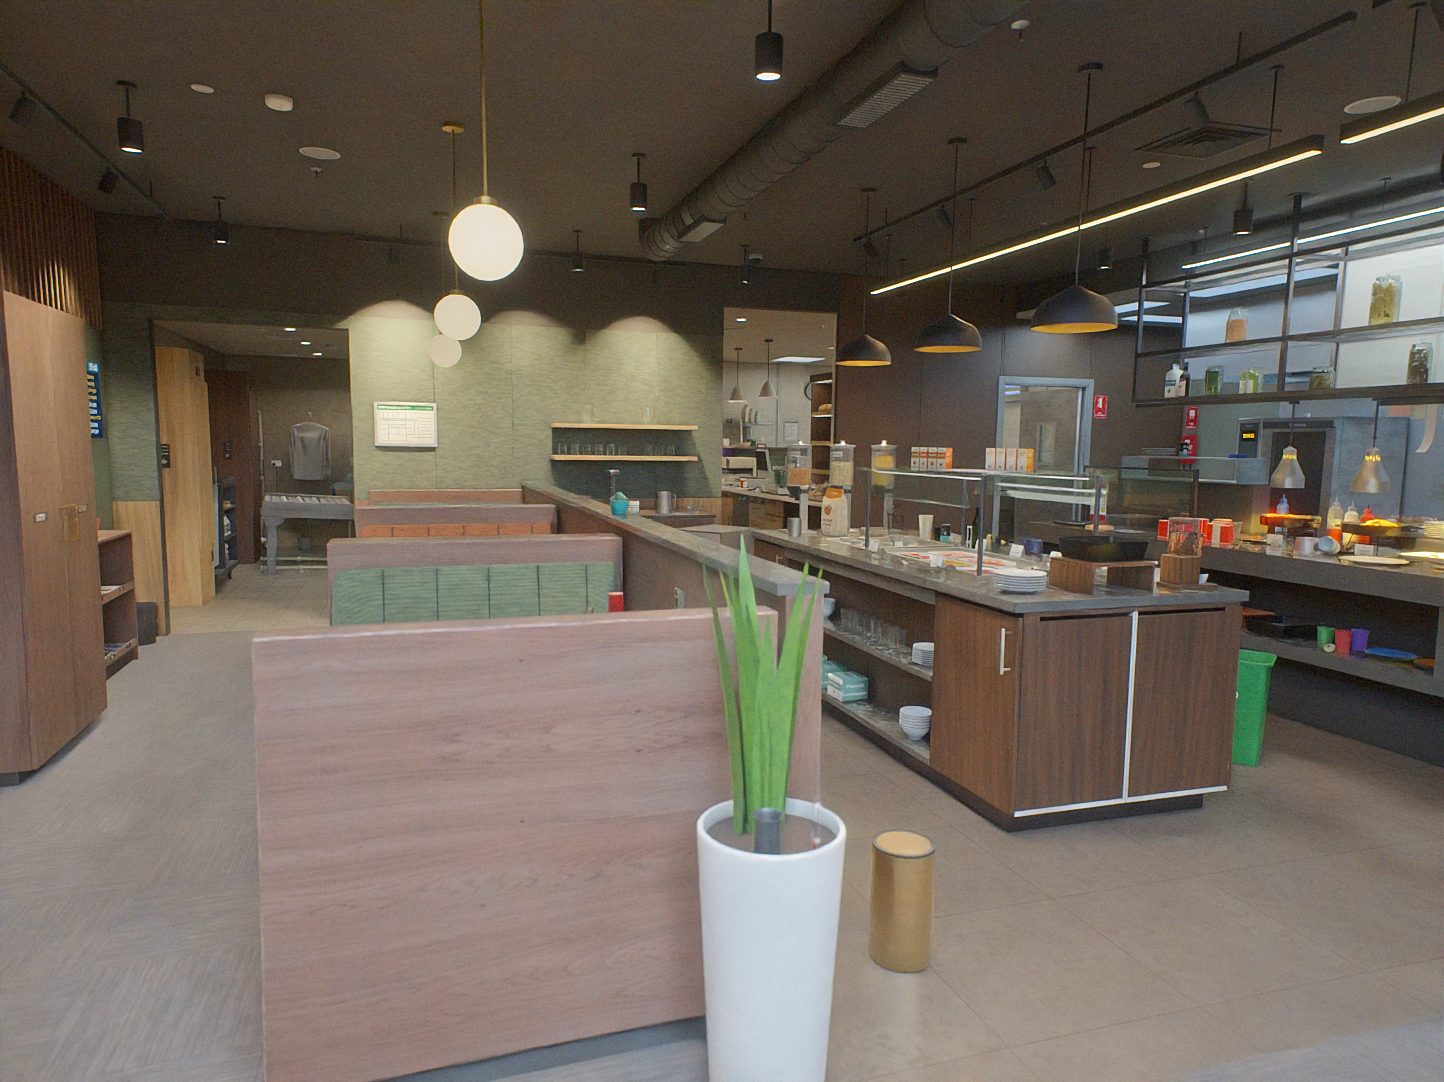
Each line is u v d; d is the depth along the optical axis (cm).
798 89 399.8
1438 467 734.3
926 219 626.8
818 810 222.7
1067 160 496.3
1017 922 292.5
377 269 708.3
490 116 439.1
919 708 436.2
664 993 227.6
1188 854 343.7
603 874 219.3
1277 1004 253.7
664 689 219.1
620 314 770.2
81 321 464.8
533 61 374.9
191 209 635.3
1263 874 329.4
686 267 783.6
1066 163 501.5
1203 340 793.3
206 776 409.1
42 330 415.9
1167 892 314.3
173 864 326.2
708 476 809.7
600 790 216.8
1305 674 507.8
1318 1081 224.1
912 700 451.6
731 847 207.1
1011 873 325.4
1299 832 365.8
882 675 480.1
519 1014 216.4
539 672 209.2
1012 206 591.5
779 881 196.3
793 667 206.8
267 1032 199.2
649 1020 227.1
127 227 655.7
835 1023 240.6
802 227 653.3
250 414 1062.7
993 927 289.2
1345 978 267.0
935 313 863.0
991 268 798.7
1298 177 528.1
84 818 364.8
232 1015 242.5
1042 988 257.8
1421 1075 227.7
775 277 809.6
